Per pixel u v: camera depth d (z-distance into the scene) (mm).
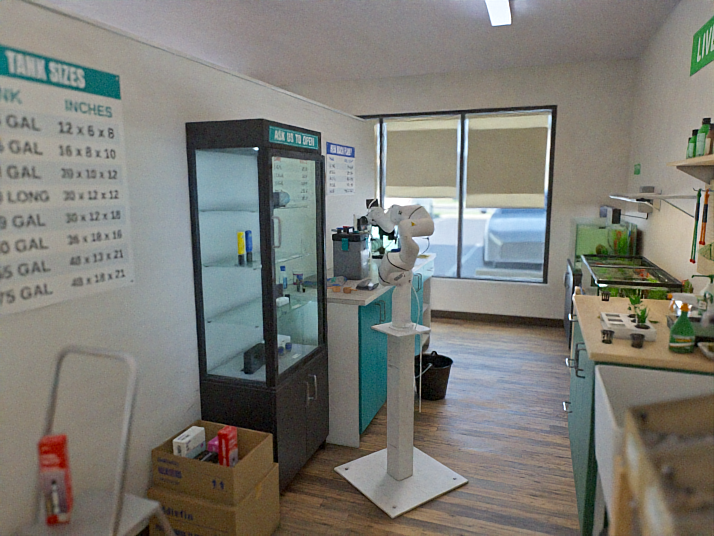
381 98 5789
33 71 1587
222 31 4025
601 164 5138
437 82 5556
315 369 2743
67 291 1741
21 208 1572
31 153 1594
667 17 3734
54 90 1659
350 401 2971
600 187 5172
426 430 3214
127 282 1996
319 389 2808
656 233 3753
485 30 4028
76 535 1477
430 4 3444
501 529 2287
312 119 3540
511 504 2466
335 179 3978
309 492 2569
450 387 3896
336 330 2933
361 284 3117
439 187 5759
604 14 3662
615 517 1341
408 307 2532
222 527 1982
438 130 5673
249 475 2067
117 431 1992
